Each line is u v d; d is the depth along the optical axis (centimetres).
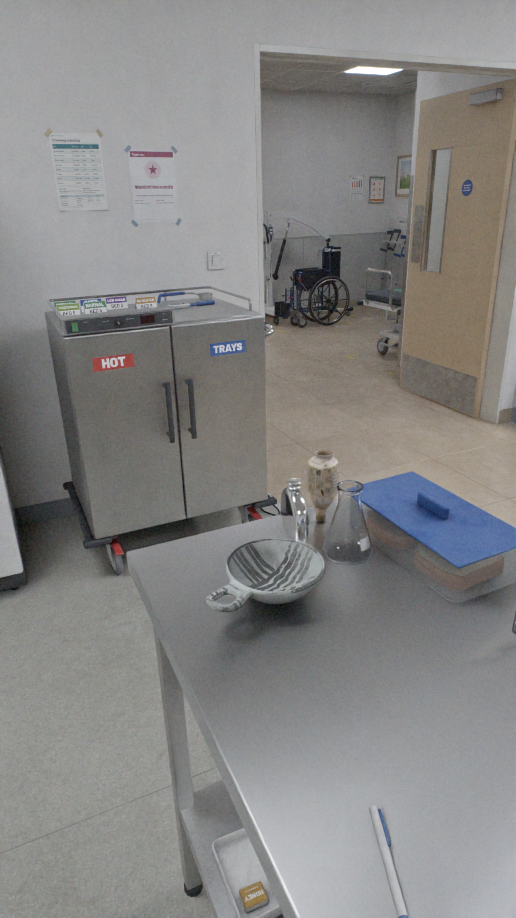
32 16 226.8
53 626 224.6
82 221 259.2
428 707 70.0
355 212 820.7
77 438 226.3
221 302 266.2
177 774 119.7
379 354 601.8
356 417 430.1
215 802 125.5
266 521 111.9
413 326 461.8
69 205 254.7
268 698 72.0
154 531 287.9
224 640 81.8
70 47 235.1
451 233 407.0
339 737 66.5
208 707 71.0
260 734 67.2
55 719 183.7
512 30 309.7
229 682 74.6
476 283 394.8
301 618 85.6
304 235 802.3
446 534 91.4
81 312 251.8
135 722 181.8
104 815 154.3
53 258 259.7
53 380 278.3
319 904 50.8
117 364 217.8
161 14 243.7
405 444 380.7
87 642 215.8
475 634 81.4
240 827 120.3
